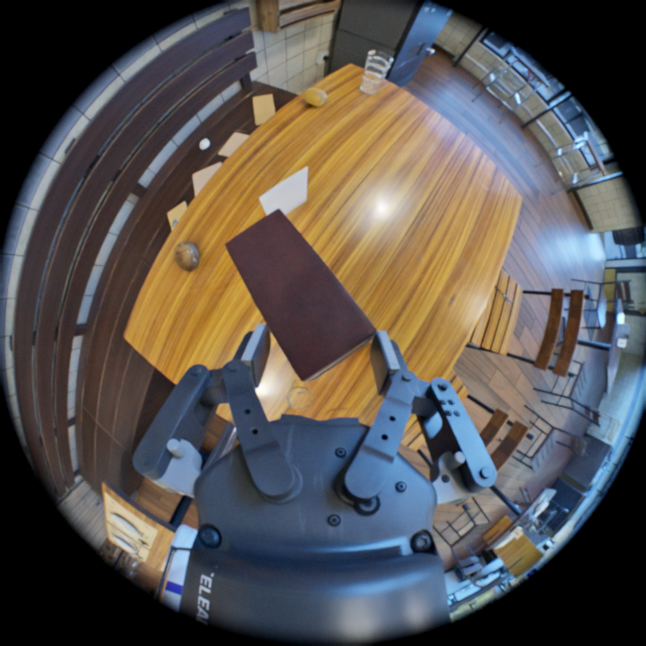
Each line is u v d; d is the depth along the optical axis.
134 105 0.255
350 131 0.378
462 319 0.443
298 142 0.370
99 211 0.405
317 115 0.366
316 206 0.388
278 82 0.696
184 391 0.078
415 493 0.051
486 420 1.387
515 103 1.070
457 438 0.067
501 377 1.361
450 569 1.865
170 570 0.155
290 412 0.418
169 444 0.056
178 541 0.226
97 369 0.610
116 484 0.651
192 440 0.072
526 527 0.607
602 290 0.994
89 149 0.230
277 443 0.060
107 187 0.404
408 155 0.397
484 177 0.422
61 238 0.299
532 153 1.259
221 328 0.389
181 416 0.067
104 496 0.373
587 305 1.534
